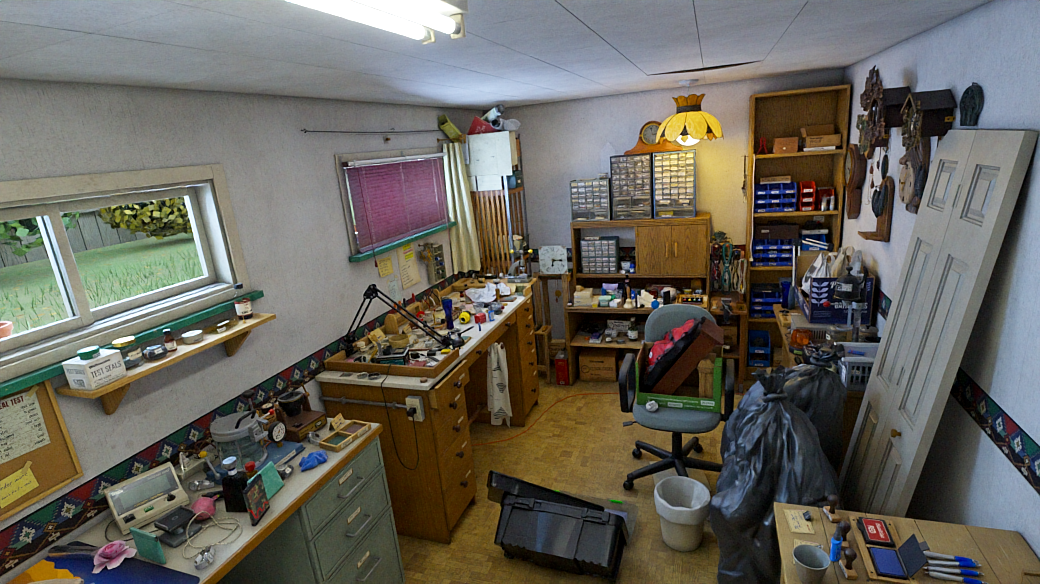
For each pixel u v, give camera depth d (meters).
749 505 1.866
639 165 4.004
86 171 1.665
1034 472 1.428
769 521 1.858
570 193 4.248
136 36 1.190
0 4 0.891
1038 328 1.425
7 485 1.466
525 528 2.435
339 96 2.670
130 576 1.452
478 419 3.902
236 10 1.082
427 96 3.063
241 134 2.227
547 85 3.082
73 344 1.627
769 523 1.854
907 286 2.103
